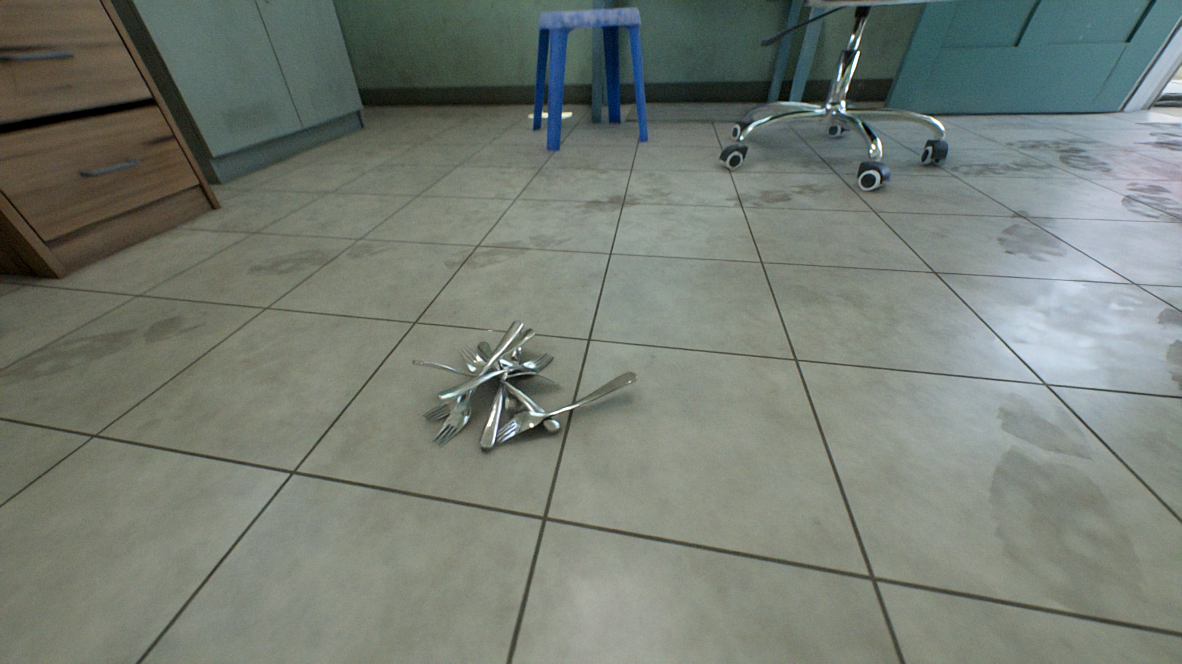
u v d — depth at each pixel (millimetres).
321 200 1250
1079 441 480
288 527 437
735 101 2206
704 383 579
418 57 2395
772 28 2001
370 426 542
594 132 1807
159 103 1057
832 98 1278
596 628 354
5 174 818
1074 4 1538
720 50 2092
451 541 418
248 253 975
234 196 1314
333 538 426
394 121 2193
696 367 605
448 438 521
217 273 901
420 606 373
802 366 598
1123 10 1526
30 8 830
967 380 563
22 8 819
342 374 625
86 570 410
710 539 409
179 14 1232
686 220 1023
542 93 1807
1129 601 354
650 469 474
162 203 1093
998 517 415
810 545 401
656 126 1849
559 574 389
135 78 1005
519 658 340
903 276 778
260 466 499
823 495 441
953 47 1664
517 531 424
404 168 1485
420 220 1093
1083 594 359
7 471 509
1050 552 387
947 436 493
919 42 1663
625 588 378
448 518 438
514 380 599
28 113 840
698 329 676
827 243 896
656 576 385
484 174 1390
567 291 785
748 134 1277
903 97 1775
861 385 564
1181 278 735
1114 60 1598
